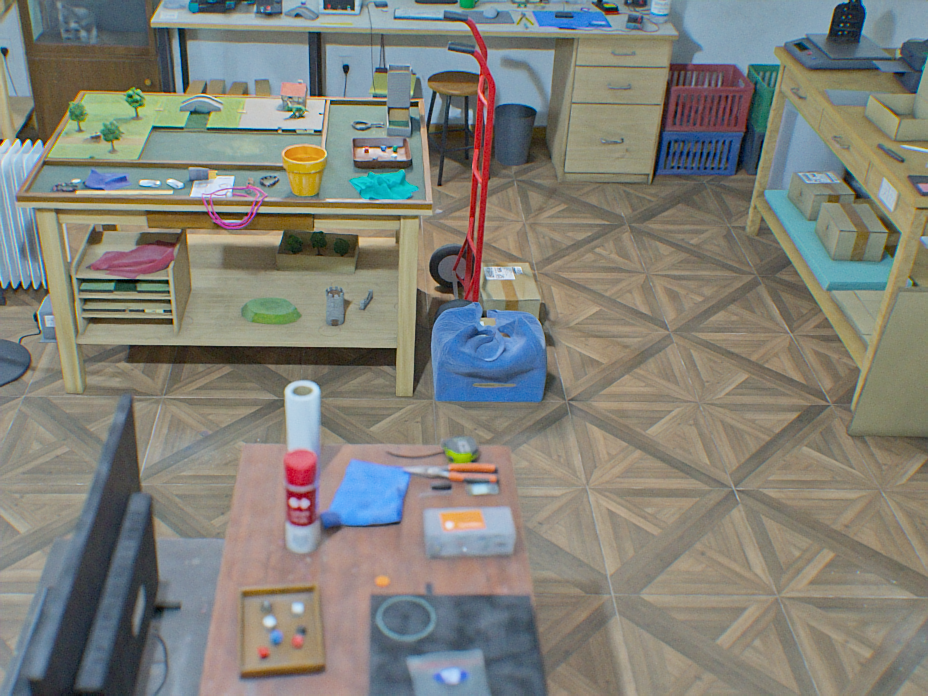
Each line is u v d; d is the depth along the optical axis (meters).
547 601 3.246
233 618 2.149
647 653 3.098
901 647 3.155
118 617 2.022
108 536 2.115
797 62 4.672
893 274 3.785
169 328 3.986
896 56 4.696
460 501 2.455
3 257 4.426
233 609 2.168
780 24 5.866
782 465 3.814
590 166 5.605
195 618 2.470
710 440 3.916
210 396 4.029
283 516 2.395
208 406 3.978
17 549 3.350
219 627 2.129
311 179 3.623
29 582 3.239
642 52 5.306
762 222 5.368
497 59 5.912
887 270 4.494
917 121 3.948
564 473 3.735
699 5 5.799
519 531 2.382
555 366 4.270
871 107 4.130
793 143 5.256
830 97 4.336
